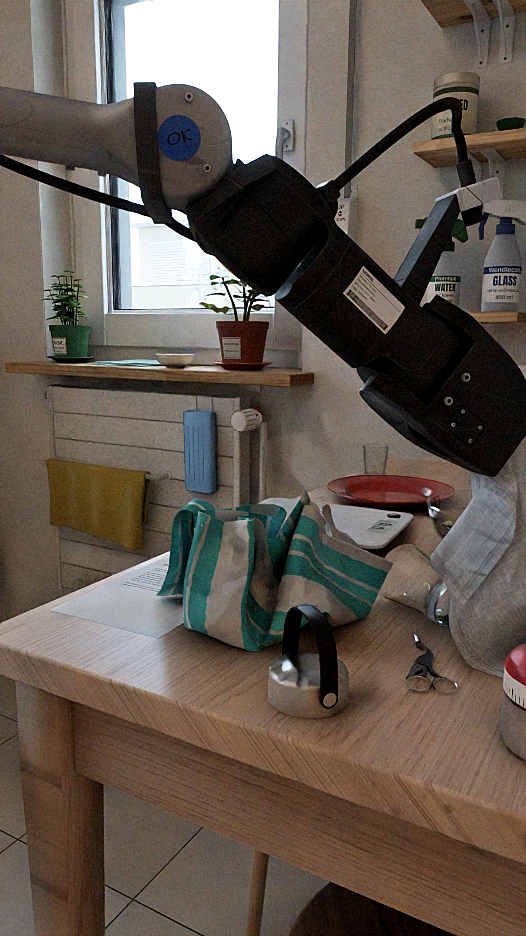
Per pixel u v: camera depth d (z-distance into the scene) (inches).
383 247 57.21
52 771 24.19
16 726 71.31
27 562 85.29
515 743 17.03
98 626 24.47
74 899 25.35
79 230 79.08
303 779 17.74
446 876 17.91
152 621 24.91
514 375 19.81
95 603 26.51
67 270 79.56
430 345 19.08
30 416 80.99
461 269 54.42
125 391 69.47
